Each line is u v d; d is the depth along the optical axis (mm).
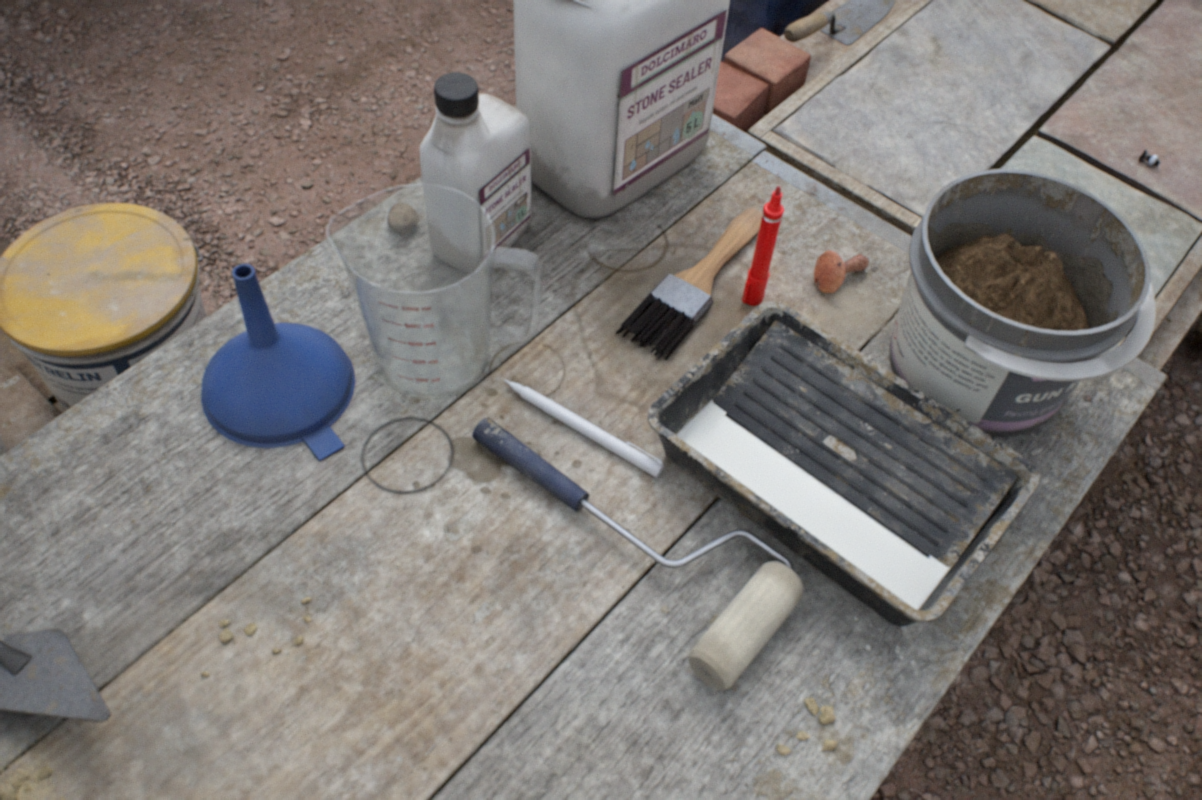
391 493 870
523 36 956
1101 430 953
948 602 782
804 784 754
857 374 918
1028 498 906
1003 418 913
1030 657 1724
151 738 744
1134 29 1926
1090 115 1736
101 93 2376
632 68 936
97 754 735
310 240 2156
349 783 735
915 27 1846
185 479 866
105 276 1578
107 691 761
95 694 716
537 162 1051
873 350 991
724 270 1039
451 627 806
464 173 913
